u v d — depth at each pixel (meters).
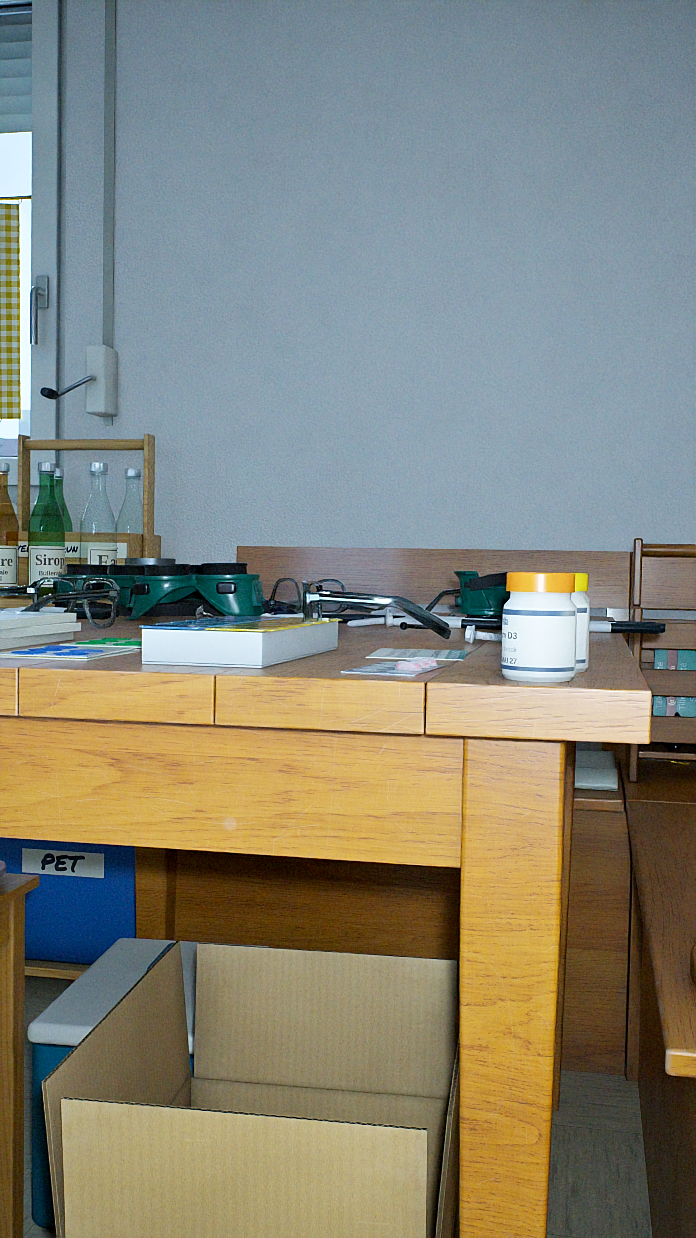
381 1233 0.847
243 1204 0.859
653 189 2.311
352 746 0.797
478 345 2.391
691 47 2.286
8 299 2.651
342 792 0.799
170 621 1.456
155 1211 0.871
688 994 1.024
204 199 2.490
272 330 2.474
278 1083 1.218
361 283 2.433
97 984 1.605
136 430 2.543
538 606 0.737
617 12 2.310
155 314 2.523
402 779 0.791
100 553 2.226
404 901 2.013
